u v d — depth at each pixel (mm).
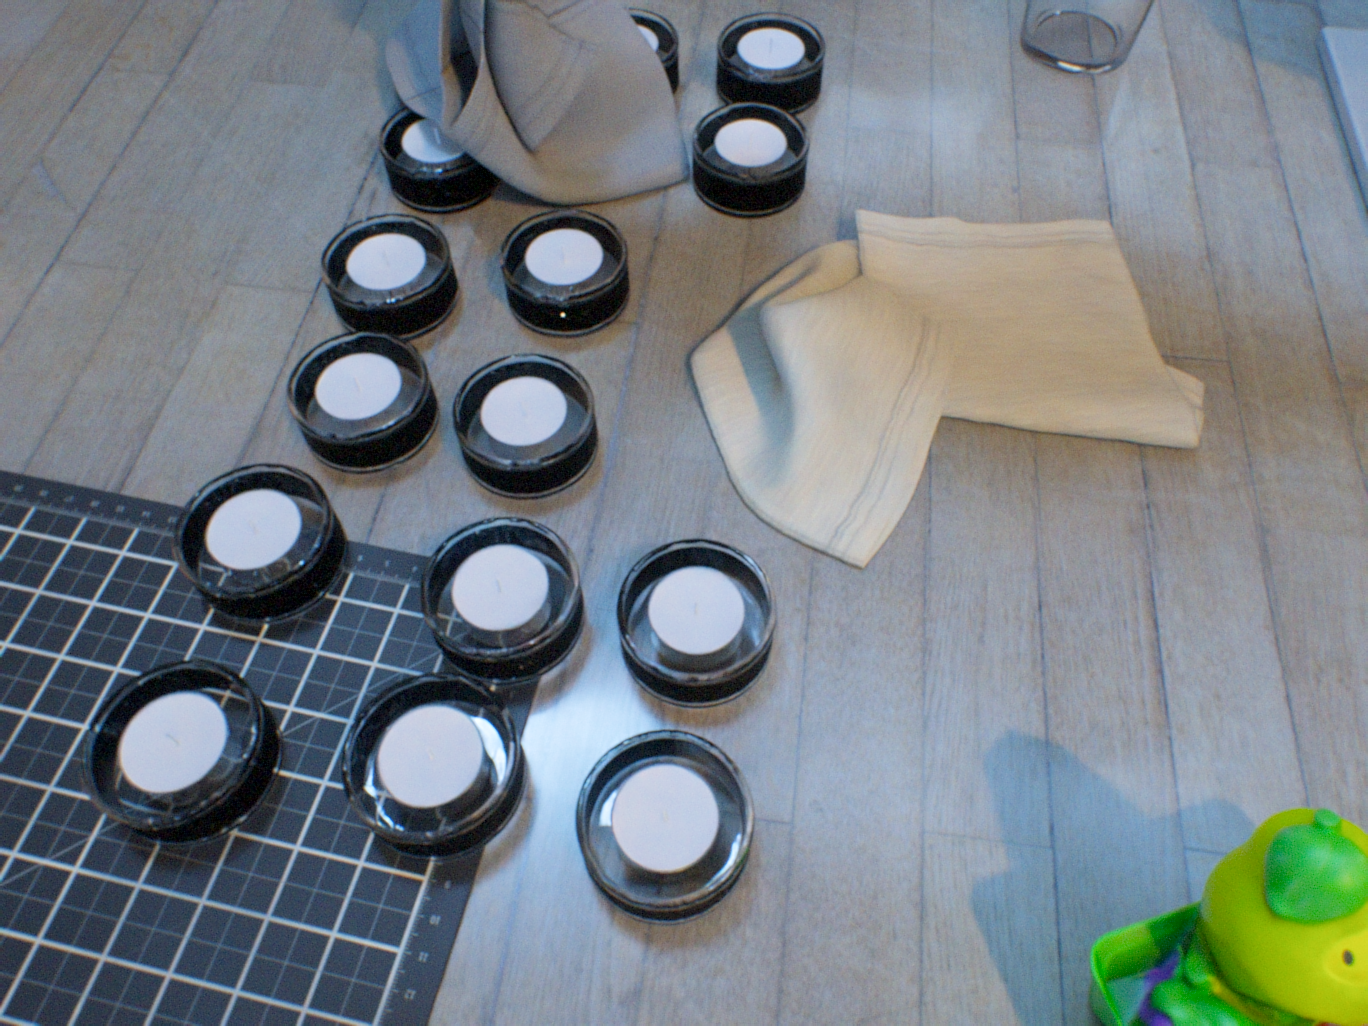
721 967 375
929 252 557
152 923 380
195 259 563
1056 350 518
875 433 487
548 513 477
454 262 562
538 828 401
